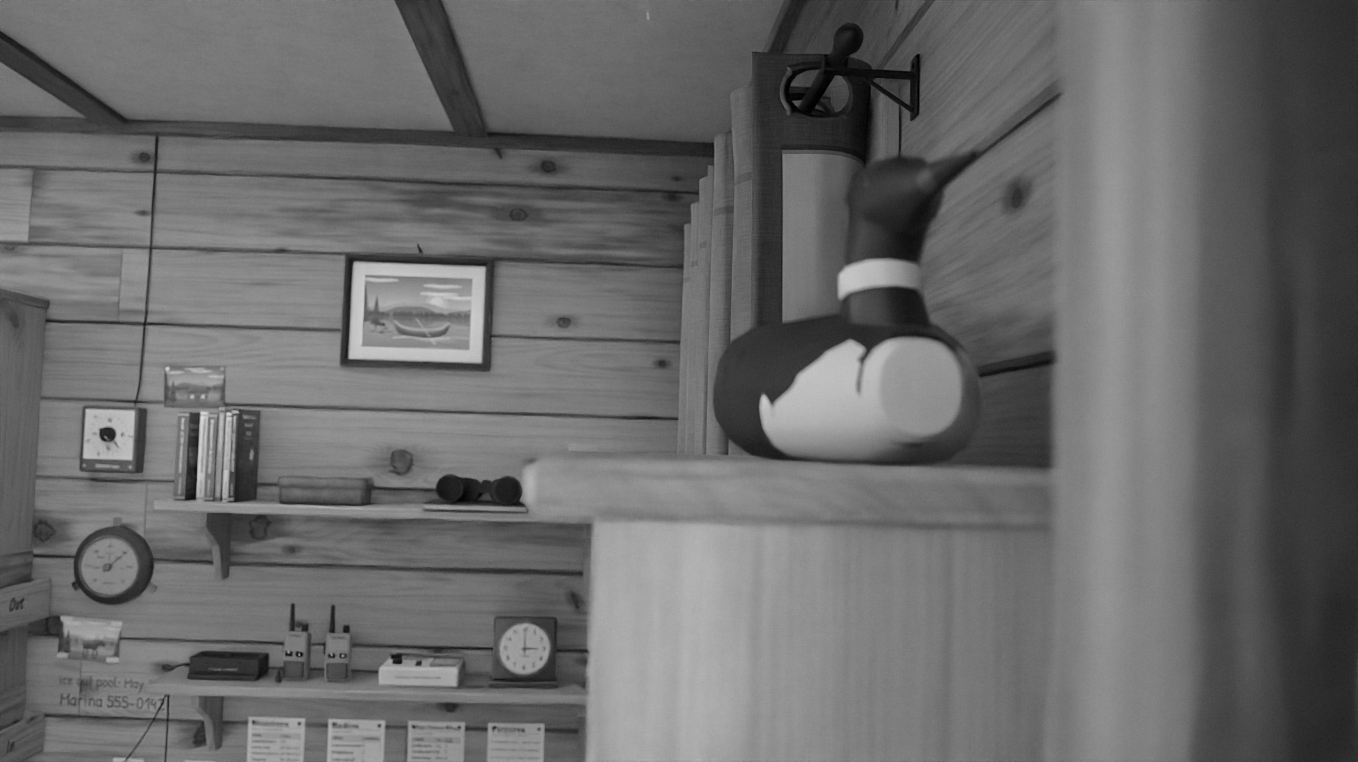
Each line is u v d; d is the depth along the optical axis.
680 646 0.433
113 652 2.366
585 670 2.430
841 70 1.012
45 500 2.380
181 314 2.425
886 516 0.431
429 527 2.429
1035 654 0.441
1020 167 0.758
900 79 1.081
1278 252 0.254
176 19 1.824
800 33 1.667
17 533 2.303
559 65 2.016
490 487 2.330
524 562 2.437
